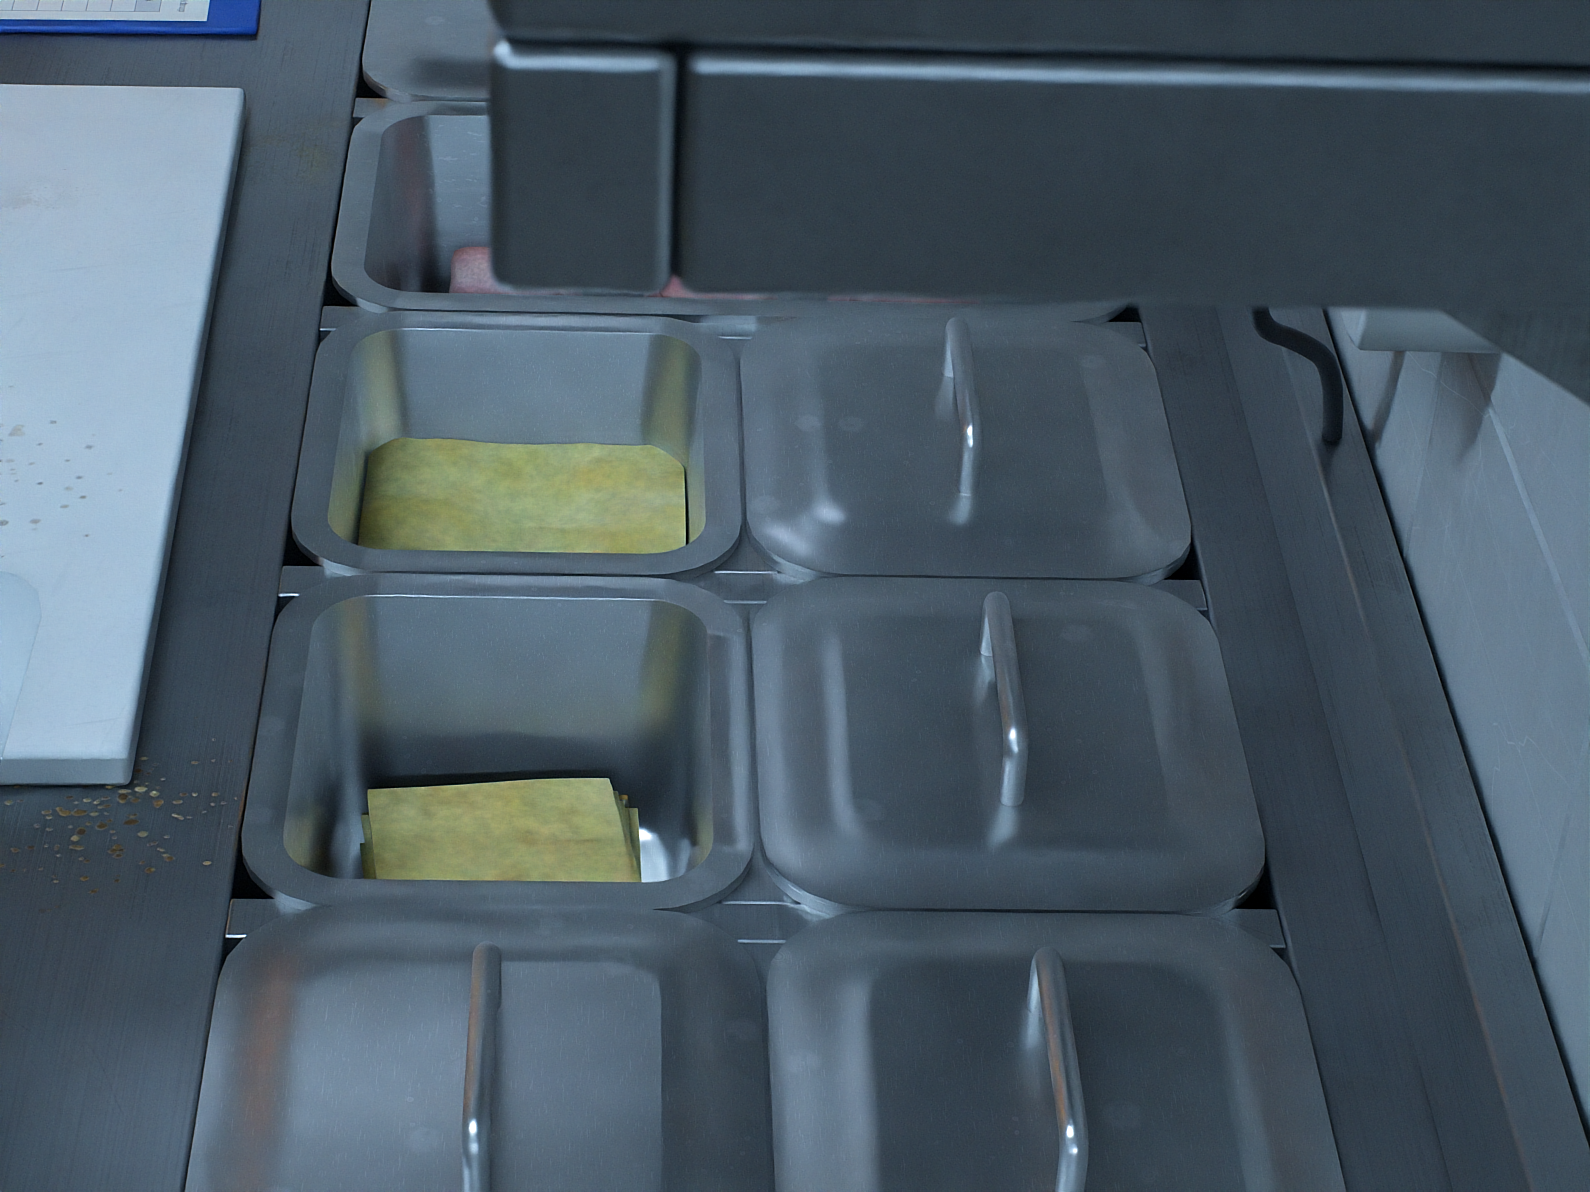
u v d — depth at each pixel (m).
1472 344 0.981
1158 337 1.312
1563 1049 0.912
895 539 1.175
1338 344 1.211
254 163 1.394
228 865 1.029
